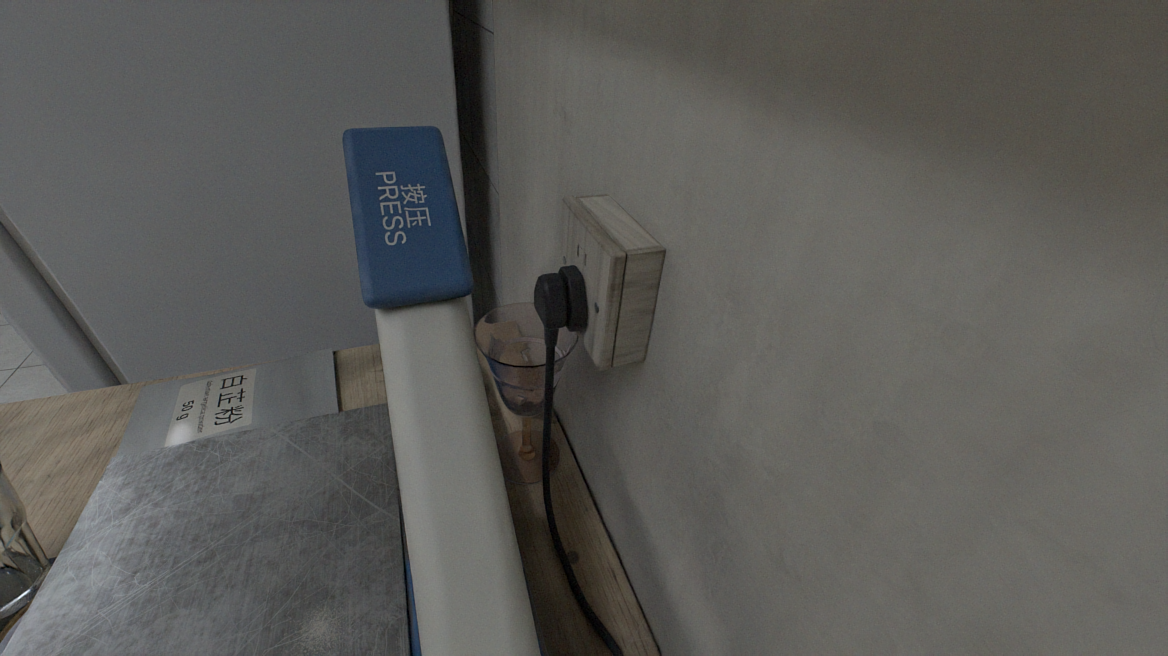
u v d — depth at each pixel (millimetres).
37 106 496
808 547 201
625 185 307
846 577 184
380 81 578
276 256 651
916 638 161
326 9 524
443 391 261
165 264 611
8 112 492
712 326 241
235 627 300
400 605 314
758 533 232
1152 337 100
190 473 383
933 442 144
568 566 405
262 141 571
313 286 692
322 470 392
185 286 633
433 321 275
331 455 404
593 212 306
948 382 137
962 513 139
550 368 347
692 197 240
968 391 132
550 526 429
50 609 306
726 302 227
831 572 191
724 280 226
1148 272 99
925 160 134
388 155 297
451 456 249
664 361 295
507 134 582
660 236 276
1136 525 107
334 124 587
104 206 557
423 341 269
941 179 130
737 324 222
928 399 143
